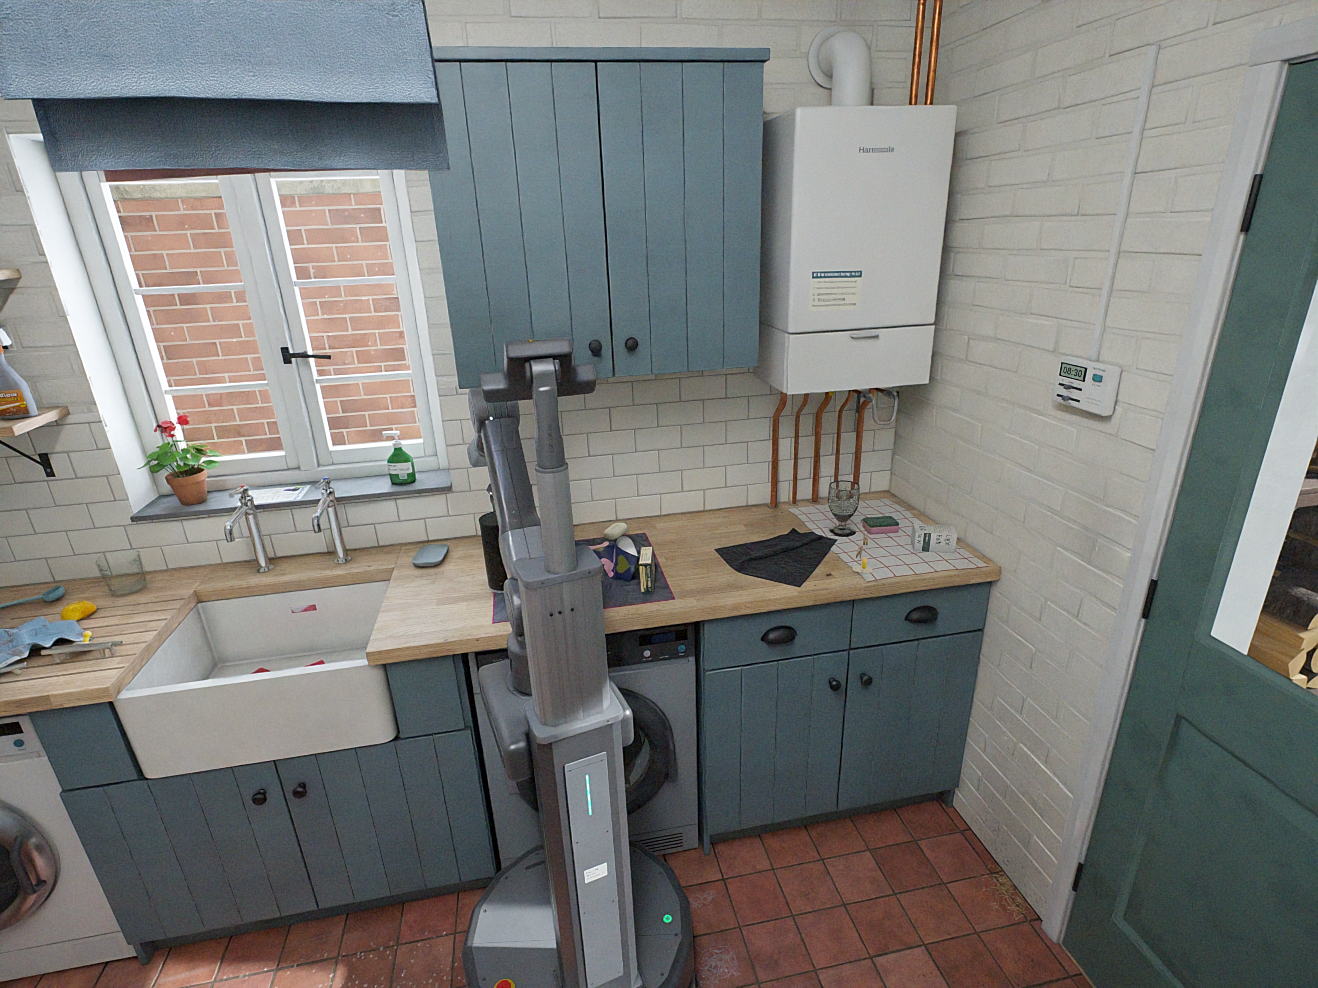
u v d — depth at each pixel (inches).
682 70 62.75
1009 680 76.07
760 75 64.07
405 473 84.33
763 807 81.98
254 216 76.13
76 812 65.15
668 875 70.43
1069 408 63.45
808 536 83.56
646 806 80.39
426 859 75.08
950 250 78.40
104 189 73.69
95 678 61.59
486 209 63.64
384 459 89.18
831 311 74.24
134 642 66.98
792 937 74.05
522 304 67.19
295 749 66.74
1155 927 60.24
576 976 56.33
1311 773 46.16
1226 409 49.22
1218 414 49.83
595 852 52.40
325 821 70.85
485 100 60.59
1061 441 64.87
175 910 71.18
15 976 72.14
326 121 29.63
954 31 73.74
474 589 74.50
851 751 81.50
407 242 79.93
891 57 77.53
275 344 81.06
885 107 68.00
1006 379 71.38
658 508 91.29
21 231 67.89
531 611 44.82
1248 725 50.05
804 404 86.23
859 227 71.62
